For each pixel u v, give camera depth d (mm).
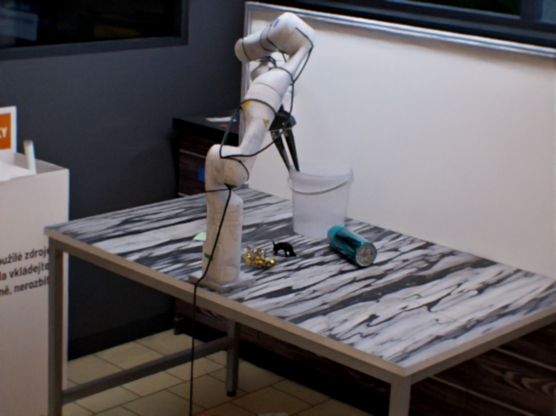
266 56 3512
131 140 4472
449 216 3526
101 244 3389
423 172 3567
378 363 2709
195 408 4145
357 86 3690
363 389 4137
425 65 3502
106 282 4532
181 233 3534
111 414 4063
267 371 4486
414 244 3558
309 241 3528
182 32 4559
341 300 3052
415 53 3520
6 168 3829
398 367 2670
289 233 3595
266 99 3094
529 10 4163
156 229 3559
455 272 3323
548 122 3252
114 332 4615
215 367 4495
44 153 4189
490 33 4085
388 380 2709
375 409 4167
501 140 3363
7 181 3694
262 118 3076
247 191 4039
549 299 3149
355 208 3771
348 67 3703
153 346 4658
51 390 3642
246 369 4493
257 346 4525
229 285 3068
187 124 4476
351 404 4241
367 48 3640
